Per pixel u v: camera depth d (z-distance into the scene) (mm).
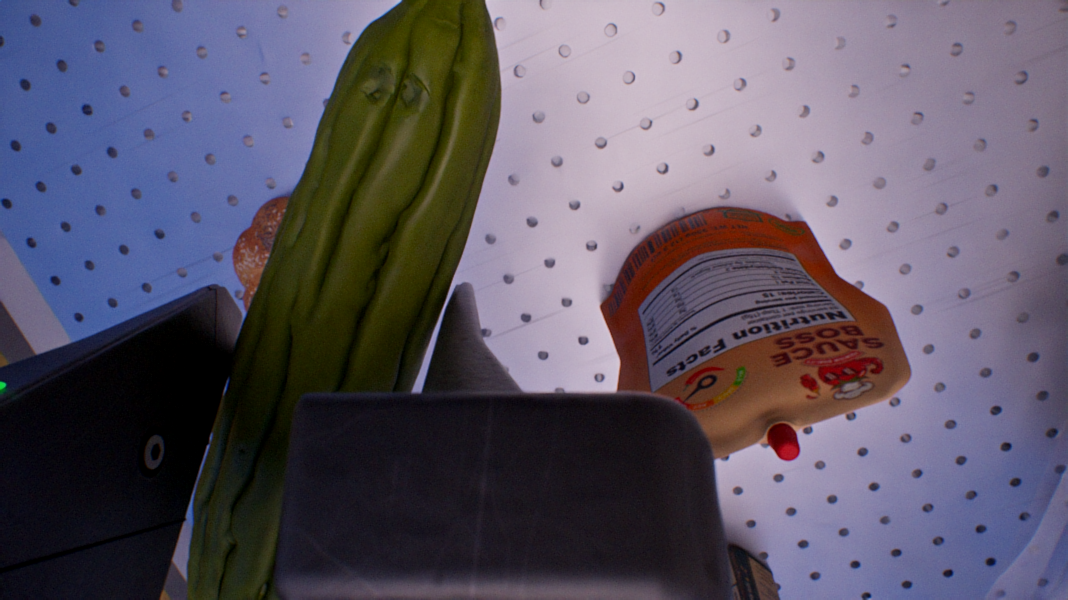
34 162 435
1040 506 455
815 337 271
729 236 363
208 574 158
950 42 377
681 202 413
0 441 90
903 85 385
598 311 437
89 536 108
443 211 133
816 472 460
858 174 401
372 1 392
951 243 409
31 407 95
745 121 397
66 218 445
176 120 421
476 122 131
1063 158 390
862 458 454
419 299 139
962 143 392
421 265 135
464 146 130
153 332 123
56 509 101
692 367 288
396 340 140
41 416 97
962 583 477
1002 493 455
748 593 437
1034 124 389
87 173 435
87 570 108
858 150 397
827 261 345
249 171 427
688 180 409
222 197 433
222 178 429
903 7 373
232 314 153
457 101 128
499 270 434
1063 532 460
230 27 402
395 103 126
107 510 112
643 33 387
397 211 130
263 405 140
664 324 326
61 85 419
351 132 127
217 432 149
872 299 294
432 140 127
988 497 456
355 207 128
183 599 1460
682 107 397
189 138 423
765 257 337
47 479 99
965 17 373
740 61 388
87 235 447
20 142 432
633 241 422
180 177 431
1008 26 379
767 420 246
